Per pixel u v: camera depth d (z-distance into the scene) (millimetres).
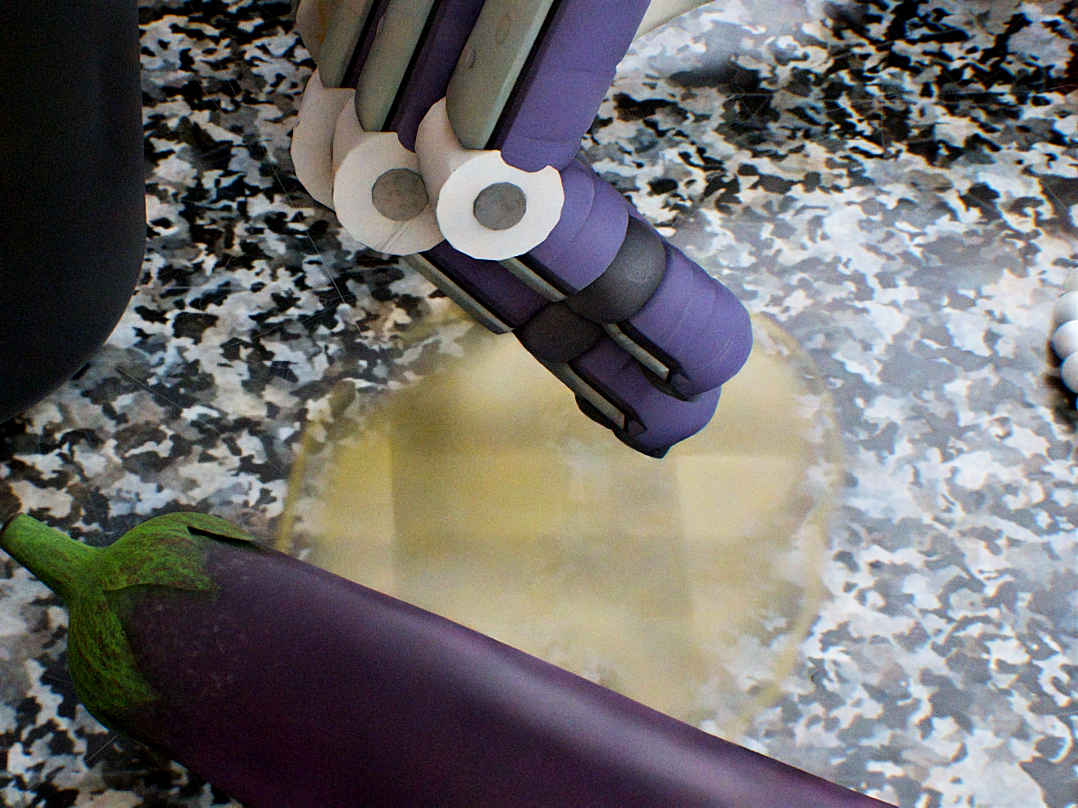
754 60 553
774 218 524
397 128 338
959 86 549
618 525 475
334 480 480
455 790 394
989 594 468
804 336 505
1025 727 451
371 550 470
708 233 521
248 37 553
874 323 508
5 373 472
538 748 395
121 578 414
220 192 525
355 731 399
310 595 411
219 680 407
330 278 511
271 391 493
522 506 477
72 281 472
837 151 537
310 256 515
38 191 452
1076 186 532
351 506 476
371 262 514
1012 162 536
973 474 485
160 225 519
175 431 487
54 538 428
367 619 408
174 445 485
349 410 491
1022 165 535
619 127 539
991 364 502
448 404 492
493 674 403
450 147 324
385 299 508
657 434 358
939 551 474
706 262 517
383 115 338
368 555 469
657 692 453
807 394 496
